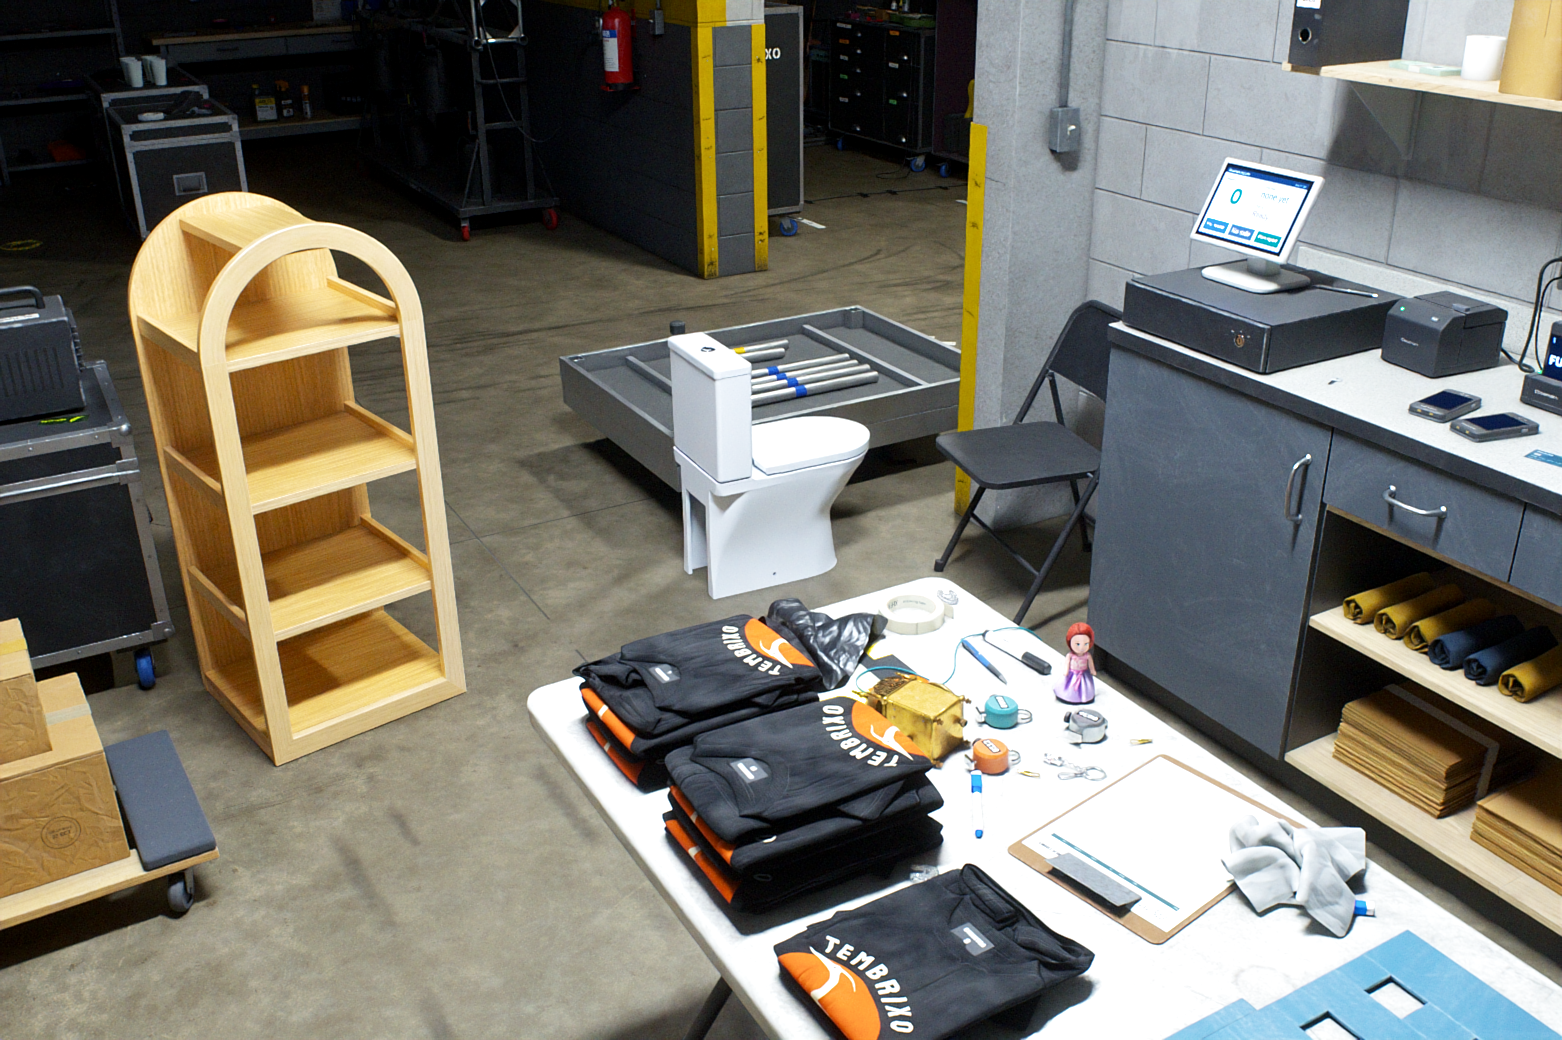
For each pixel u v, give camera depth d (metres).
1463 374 2.820
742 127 6.790
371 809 3.027
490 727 3.320
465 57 9.486
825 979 1.454
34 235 8.078
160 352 3.141
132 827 2.719
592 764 1.895
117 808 2.626
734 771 1.678
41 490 3.156
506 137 9.101
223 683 3.399
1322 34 2.878
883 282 6.913
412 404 3.121
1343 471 2.673
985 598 3.894
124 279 7.128
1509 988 1.490
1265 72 3.376
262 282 3.248
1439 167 3.023
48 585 3.239
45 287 7.010
